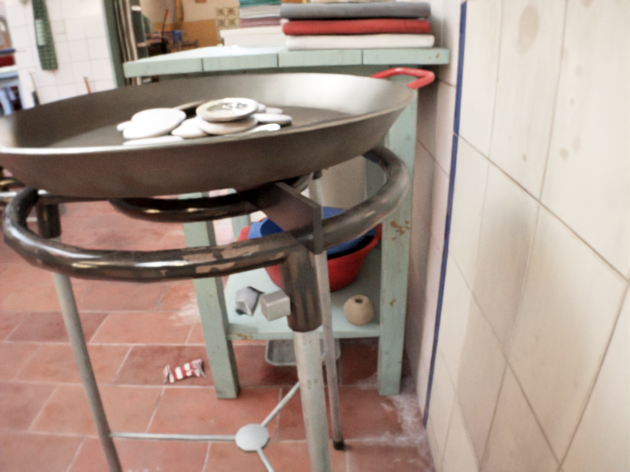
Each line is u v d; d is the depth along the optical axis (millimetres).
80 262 277
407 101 338
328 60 700
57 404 1067
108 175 258
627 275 289
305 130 262
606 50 296
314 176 619
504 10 477
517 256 484
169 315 1427
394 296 956
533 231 442
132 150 236
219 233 1991
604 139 310
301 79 573
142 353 1255
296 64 703
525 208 459
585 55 325
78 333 537
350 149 319
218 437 623
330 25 690
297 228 284
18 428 988
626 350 288
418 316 1061
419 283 1042
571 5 336
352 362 1203
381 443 956
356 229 320
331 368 814
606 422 308
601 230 320
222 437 623
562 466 372
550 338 406
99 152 236
